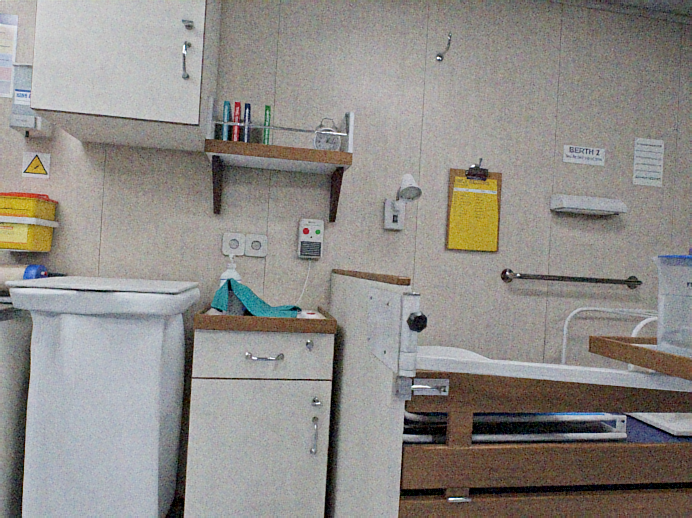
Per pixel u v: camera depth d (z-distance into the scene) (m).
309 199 1.821
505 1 1.952
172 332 1.409
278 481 1.402
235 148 1.565
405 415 1.167
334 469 1.504
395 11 1.875
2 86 1.641
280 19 1.800
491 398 0.954
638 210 2.059
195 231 1.752
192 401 1.360
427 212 1.900
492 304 1.948
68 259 1.680
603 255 2.032
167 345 1.402
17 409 1.372
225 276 1.659
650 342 0.927
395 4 1.875
